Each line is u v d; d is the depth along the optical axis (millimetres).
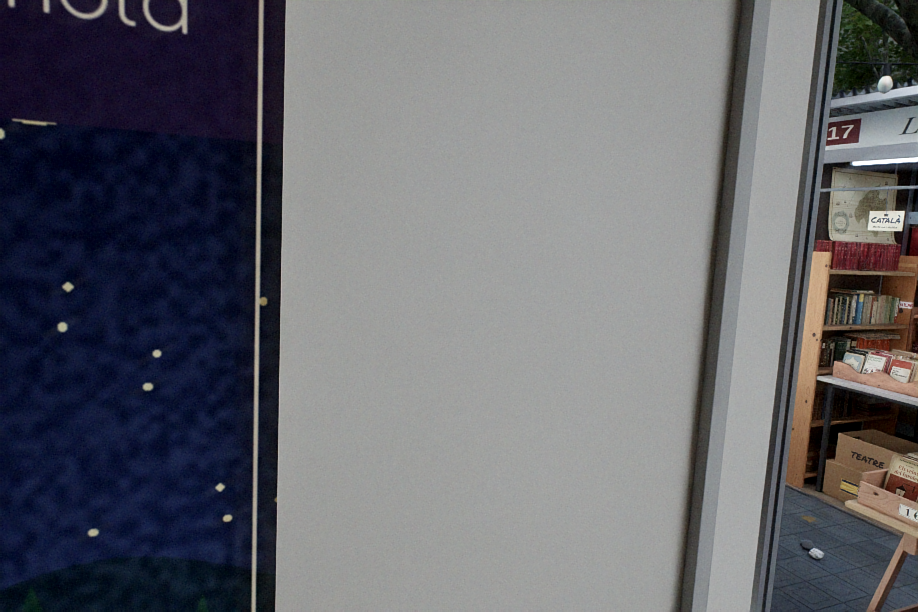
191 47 315
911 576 3380
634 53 419
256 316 344
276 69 332
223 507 351
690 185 452
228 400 344
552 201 409
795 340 518
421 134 369
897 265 4809
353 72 349
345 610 390
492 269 399
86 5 295
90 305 312
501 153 391
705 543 489
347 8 343
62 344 310
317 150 347
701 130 449
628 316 446
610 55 412
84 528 325
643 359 456
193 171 323
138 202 315
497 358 409
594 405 444
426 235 378
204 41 317
